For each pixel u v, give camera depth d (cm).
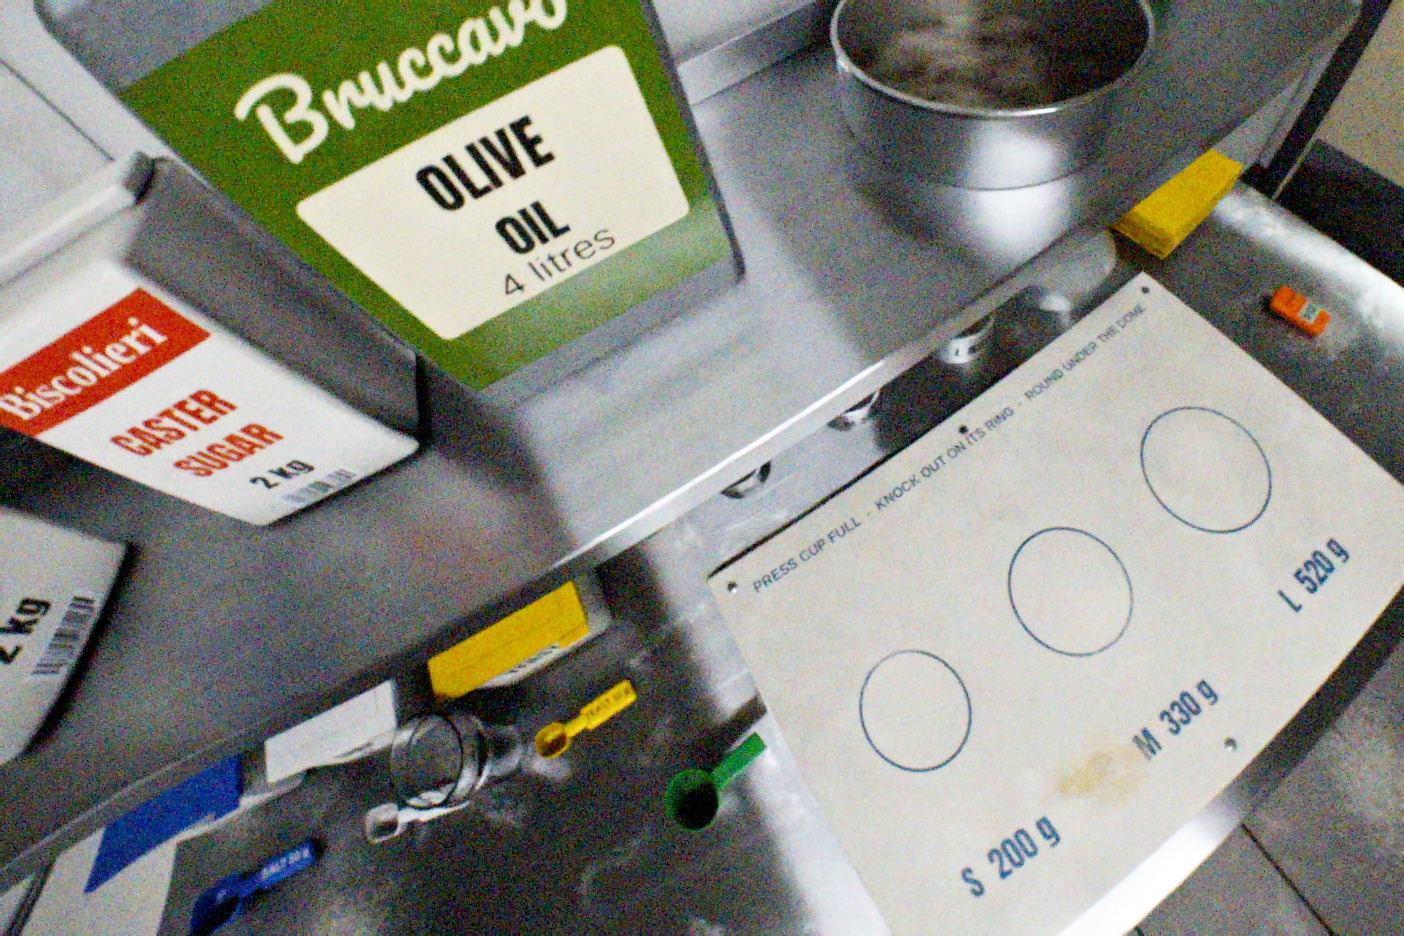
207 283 20.5
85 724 22.5
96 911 60.2
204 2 13.3
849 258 33.1
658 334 32.5
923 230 33.3
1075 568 55.0
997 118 29.6
